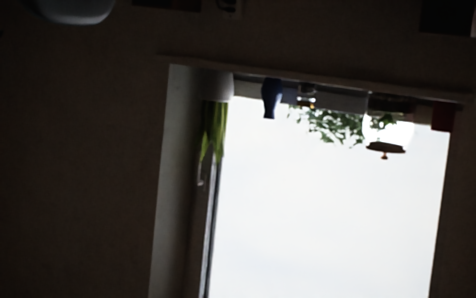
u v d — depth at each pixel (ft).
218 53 10.488
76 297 11.945
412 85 9.191
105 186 11.561
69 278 11.998
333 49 9.664
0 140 12.593
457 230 9.009
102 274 11.668
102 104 11.516
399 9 9.226
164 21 10.898
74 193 11.867
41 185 12.195
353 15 9.514
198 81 11.417
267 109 10.383
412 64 9.180
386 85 9.136
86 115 11.677
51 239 12.144
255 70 9.988
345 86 9.393
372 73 9.429
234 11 10.213
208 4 10.530
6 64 12.447
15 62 12.347
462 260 8.997
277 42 10.043
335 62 9.659
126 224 11.399
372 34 9.406
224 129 10.903
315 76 9.578
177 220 11.516
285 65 10.001
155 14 10.969
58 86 11.925
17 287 12.558
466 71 8.874
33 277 12.373
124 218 11.412
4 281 12.698
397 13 9.240
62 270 12.061
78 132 11.770
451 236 9.047
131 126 11.270
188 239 11.717
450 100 8.776
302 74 9.664
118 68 11.338
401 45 9.235
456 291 9.048
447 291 9.100
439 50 9.014
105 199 11.572
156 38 10.979
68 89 11.829
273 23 10.058
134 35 11.167
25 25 12.204
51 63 11.974
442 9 7.963
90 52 11.582
